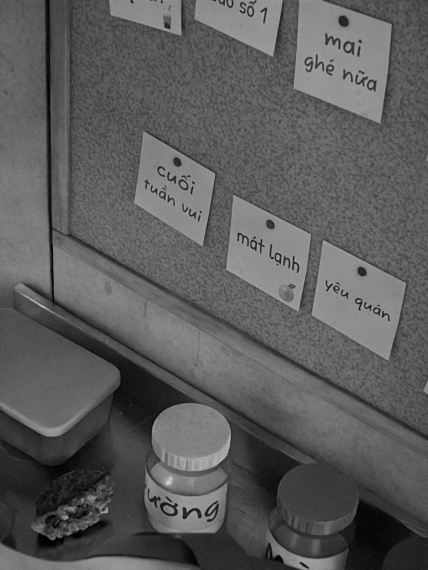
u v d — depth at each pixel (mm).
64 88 1150
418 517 1152
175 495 1139
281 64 987
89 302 1307
